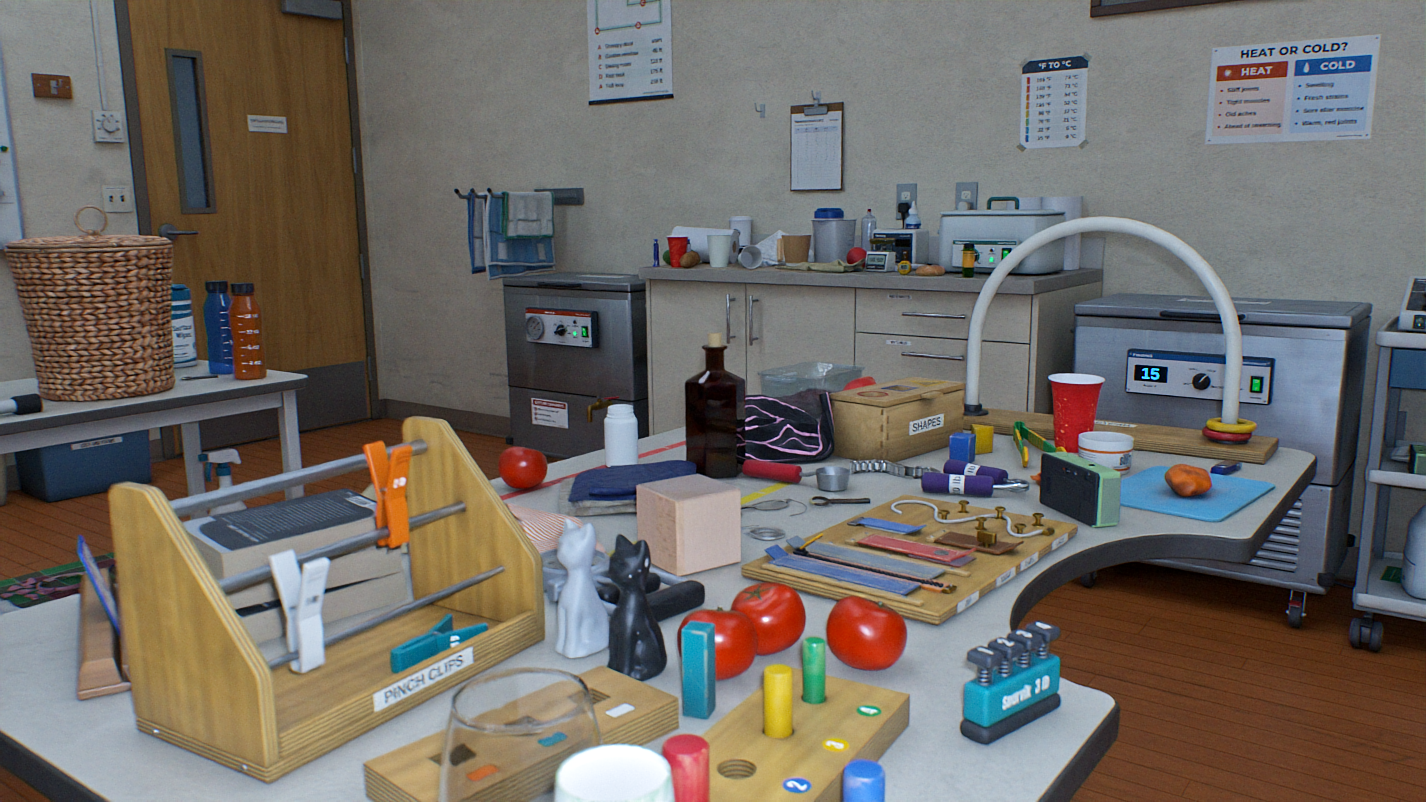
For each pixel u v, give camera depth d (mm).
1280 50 3128
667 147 4491
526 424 4458
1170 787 2102
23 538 3785
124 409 2168
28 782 768
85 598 975
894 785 703
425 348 5620
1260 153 3200
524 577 931
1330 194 3111
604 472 1443
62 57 4436
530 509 1279
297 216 5348
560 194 4756
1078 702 816
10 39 4280
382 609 1021
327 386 5580
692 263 3777
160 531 728
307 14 5232
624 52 4543
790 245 3713
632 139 4594
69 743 771
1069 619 2948
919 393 1596
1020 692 768
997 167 3677
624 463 1546
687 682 794
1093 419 1613
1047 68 3526
